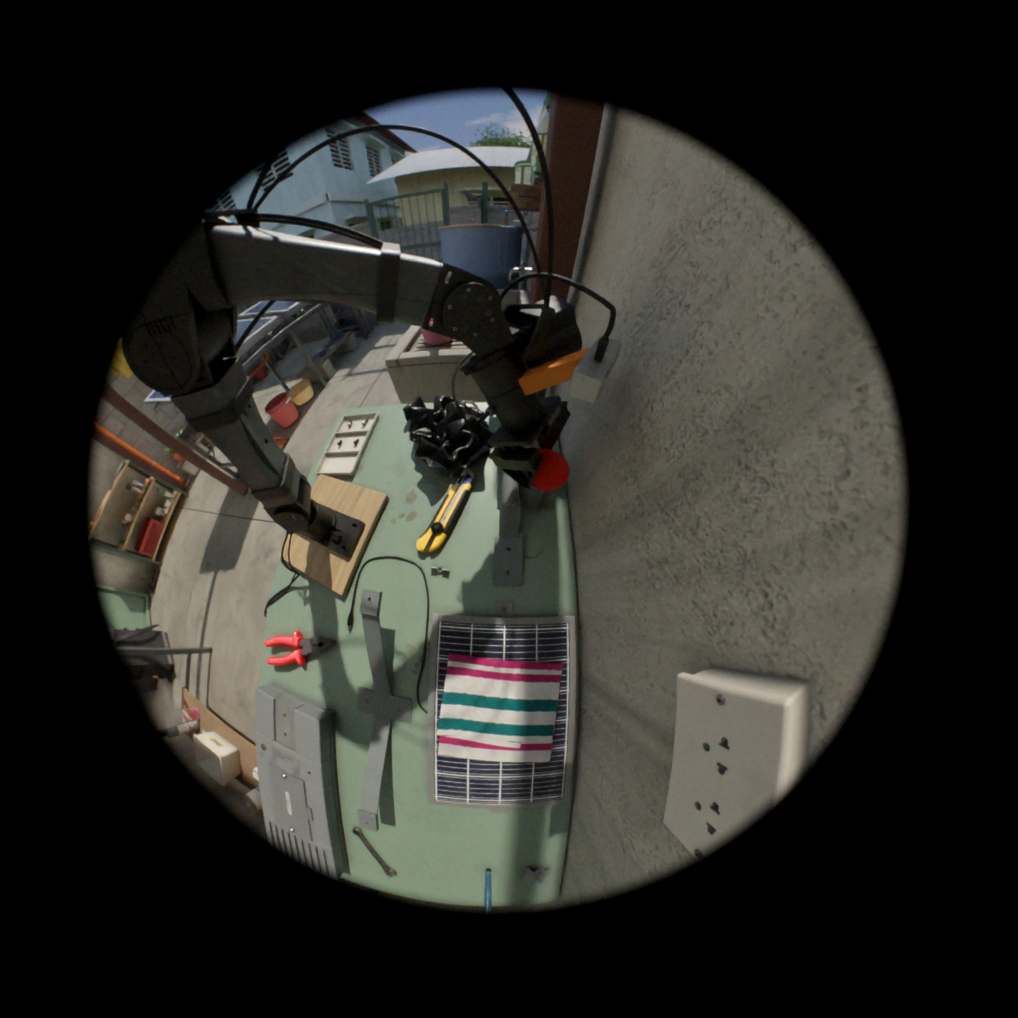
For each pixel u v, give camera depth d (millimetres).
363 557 357
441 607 327
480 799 167
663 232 90
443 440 440
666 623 141
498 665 269
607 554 263
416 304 119
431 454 432
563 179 127
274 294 66
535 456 255
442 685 259
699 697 66
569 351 202
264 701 177
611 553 253
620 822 79
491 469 448
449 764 197
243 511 1138
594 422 309
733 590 87
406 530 384
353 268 80
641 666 158
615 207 131
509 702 248
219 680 565
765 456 71
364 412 529
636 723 135
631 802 86
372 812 112
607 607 246
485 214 1277
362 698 244
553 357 204
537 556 370
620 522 237
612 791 116
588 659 271
